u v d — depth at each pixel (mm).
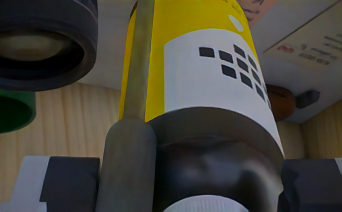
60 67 514
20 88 519
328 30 727
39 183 123
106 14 659
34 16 445
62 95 755
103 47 712
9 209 115
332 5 687
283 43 741
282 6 680
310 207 120
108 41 702
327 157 888
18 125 642
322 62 789
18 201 118
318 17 702
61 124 738
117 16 664
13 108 652
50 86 522
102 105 778
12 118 648
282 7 681
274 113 810
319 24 715
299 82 832
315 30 724
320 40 744
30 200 118
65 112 747
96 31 489
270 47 749
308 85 842
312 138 917
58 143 725
